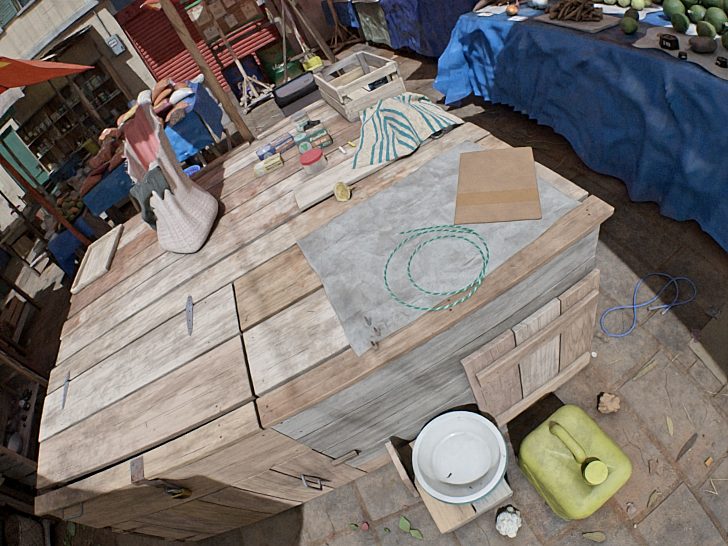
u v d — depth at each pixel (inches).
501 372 34.20
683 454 30.43
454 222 33.47
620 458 26.44
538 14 69.73
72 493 25.71
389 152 44.72
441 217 34.76
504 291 27.42
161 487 27.80
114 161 96.94
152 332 38.94
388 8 143.35
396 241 34.75
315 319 31.78
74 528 49.90
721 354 35.70
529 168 34.66
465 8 98.05
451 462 36.09
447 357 31.37
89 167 152.99
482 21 78.58
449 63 95.62
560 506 27.45
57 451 30.41
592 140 64.54
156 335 38.28
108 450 28.63
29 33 156.93
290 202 46.76
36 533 43.49
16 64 66.45
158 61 212.69
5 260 220.41
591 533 29.86
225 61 231.30
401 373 29.82
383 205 39.16
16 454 48.40
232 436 26.11
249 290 37.71
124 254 56.62
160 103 104.44
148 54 207.14
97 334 43.24
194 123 98.91
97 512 28.24
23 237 141.45
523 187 33.18
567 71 60.84
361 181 44.11
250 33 194.63
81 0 163.14
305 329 31.39
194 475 28.58
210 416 28.26
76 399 35.55
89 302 50.61
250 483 33.58
